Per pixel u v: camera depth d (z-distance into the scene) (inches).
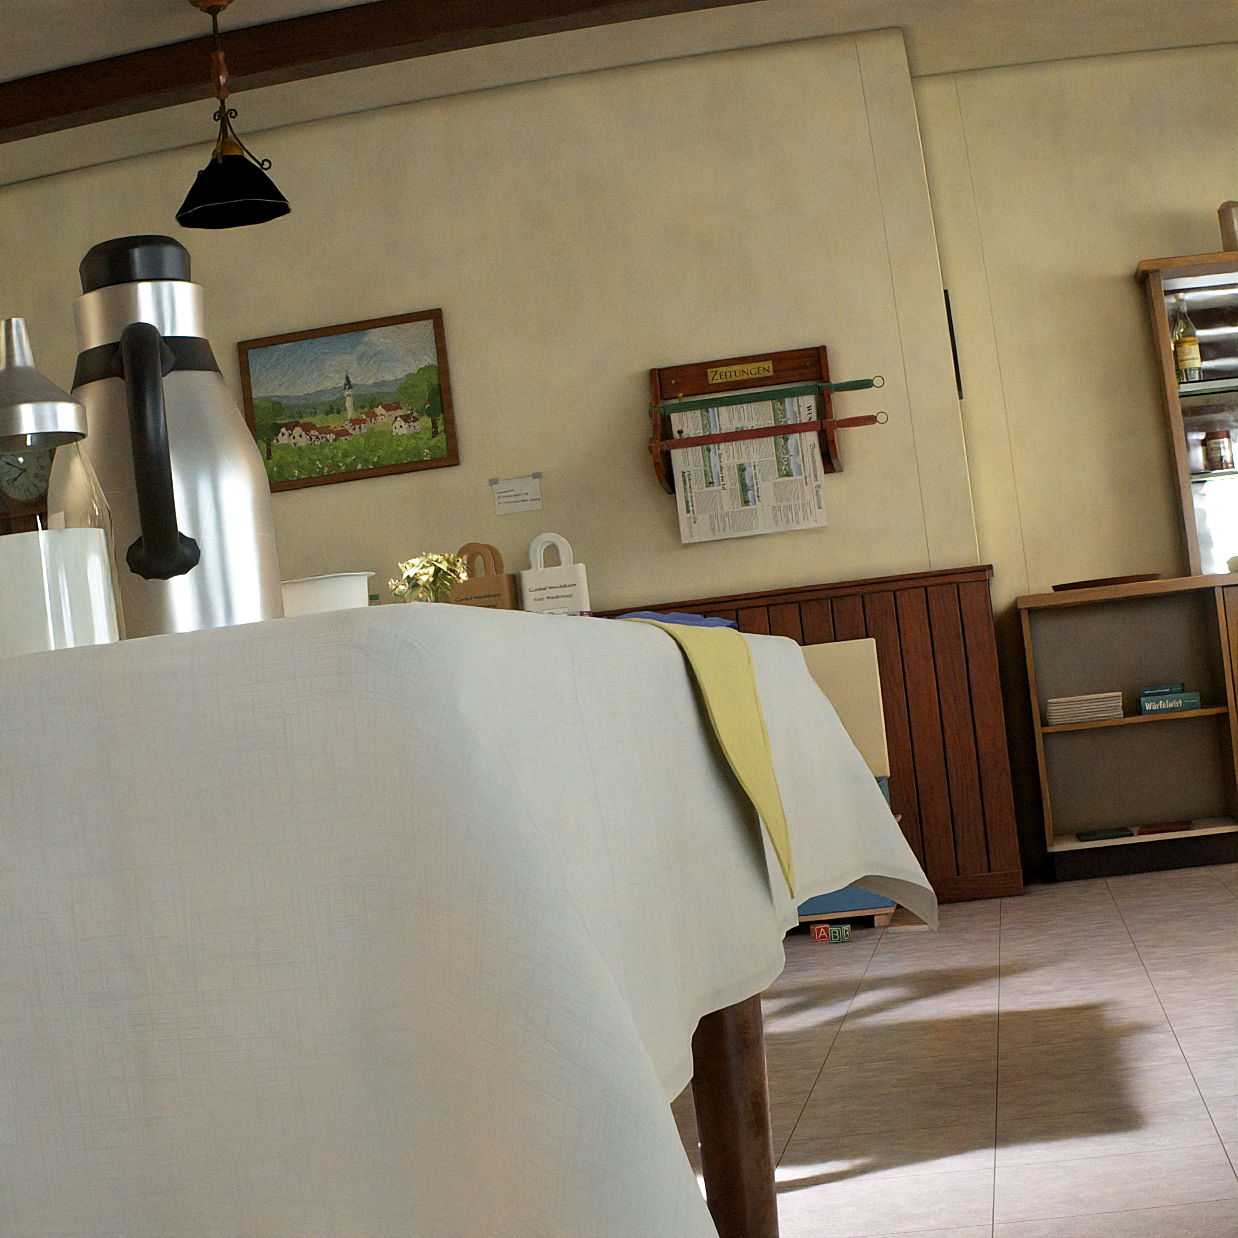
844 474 267.45
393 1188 26.96
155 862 28.00
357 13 233.85
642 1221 24.97
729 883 48.09
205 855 27.78
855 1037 175.94
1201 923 216.29
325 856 27.27
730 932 47.81
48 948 28.29
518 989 25.85
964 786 265.58
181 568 46.12
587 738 35.07
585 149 272.07
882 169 264.46
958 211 287.59
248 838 27.61
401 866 26.90
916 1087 151.14
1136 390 283.89
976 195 286.96
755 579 270.38
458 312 276.50
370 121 277.68
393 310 278.24
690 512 263.91
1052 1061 153.64
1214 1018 161.20
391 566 279.89
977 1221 111.79
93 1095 28.26
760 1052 71.38
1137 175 282.19
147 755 28.01
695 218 269.64
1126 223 282.90
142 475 44.16
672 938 40.10
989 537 289.06
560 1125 25.29
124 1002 28.14
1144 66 281.05
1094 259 284.10
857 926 254.45
